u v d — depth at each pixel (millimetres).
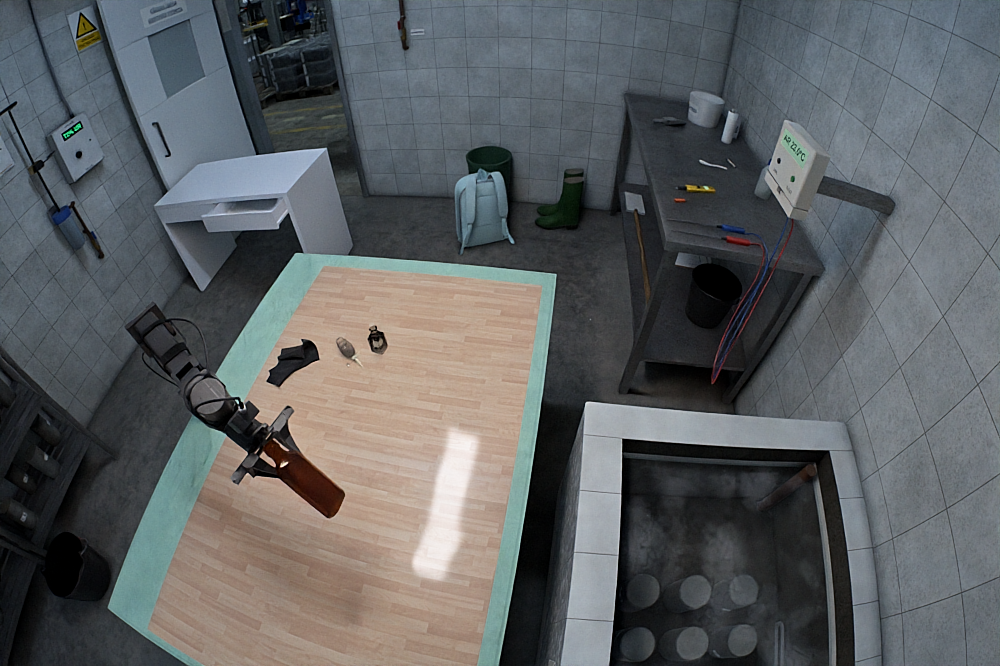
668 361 1740
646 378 2005
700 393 1932
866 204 837
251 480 928
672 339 1812
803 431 995
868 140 889
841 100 994
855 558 736
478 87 2425
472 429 1025
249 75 2607
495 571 800
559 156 2712
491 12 2037
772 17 1356
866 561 723
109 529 1437
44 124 1234
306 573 787
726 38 1855
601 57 2142
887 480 760
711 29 1842
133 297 2166
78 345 1747
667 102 2190
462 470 955
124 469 1663
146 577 728
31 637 935
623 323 2242
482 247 2693
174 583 731
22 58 937
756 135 1711
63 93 1286
